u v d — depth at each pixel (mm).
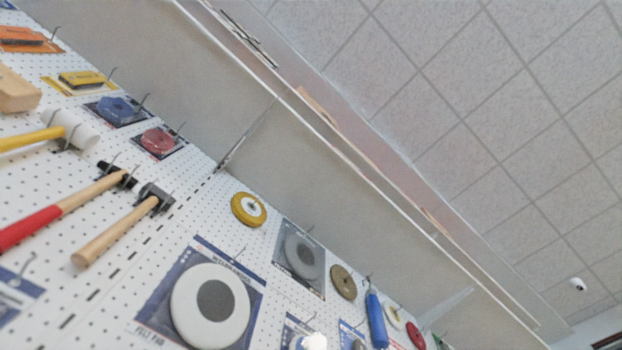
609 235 2639
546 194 2482
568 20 1909
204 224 743
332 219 1093
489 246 2659
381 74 2109
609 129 2214
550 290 2965
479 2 1884
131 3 802
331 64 2093
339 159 982
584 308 3054
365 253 1159
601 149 2286
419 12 1925
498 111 2189
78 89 747
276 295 750
